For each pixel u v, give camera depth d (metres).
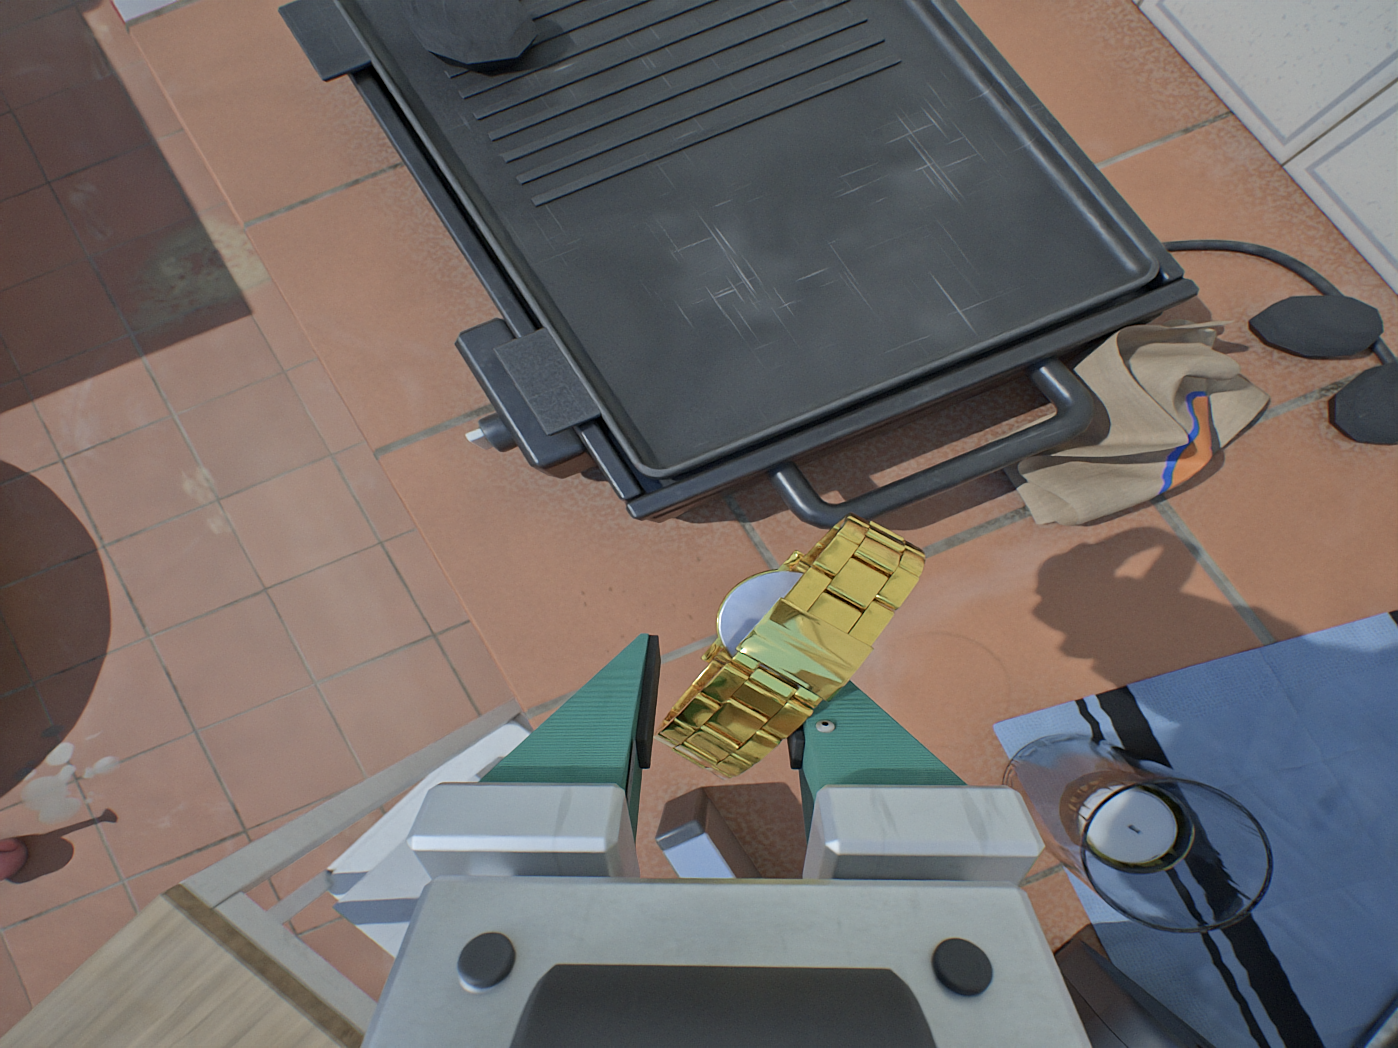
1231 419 0.353
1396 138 0.331
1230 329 0.373
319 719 1.236
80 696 1.263
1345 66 0.332
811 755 0.112
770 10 0.344
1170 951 0.328
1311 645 0.346
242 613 1.272
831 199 0.327
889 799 0.096
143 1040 0.416
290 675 1.250
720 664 0.170
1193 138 0.391
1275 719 0.341
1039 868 0.337
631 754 0.116
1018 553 0.361
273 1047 0.412
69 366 1.365
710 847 0.299
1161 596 0.354
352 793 0.638
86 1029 0.419
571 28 0.347
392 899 0.945
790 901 0.081
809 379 0.314
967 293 0.317
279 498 1.302
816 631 0.117
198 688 1.255
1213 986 0.325
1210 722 0.343
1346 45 0.327
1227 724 0.342
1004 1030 0.069
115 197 1.418
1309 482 0.359
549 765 0.108
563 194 0.333
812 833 0.104
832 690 0.116
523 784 0.100
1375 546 0.353
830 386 0.313
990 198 0.324
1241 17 0.359
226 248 1.388
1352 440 0.361
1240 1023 0.322
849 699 0.123
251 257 1.382
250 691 1.250
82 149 1.439
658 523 0.372
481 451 0.383
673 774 0.352
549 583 0.370
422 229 0.406
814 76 0.338
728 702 0.121
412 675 1.240
